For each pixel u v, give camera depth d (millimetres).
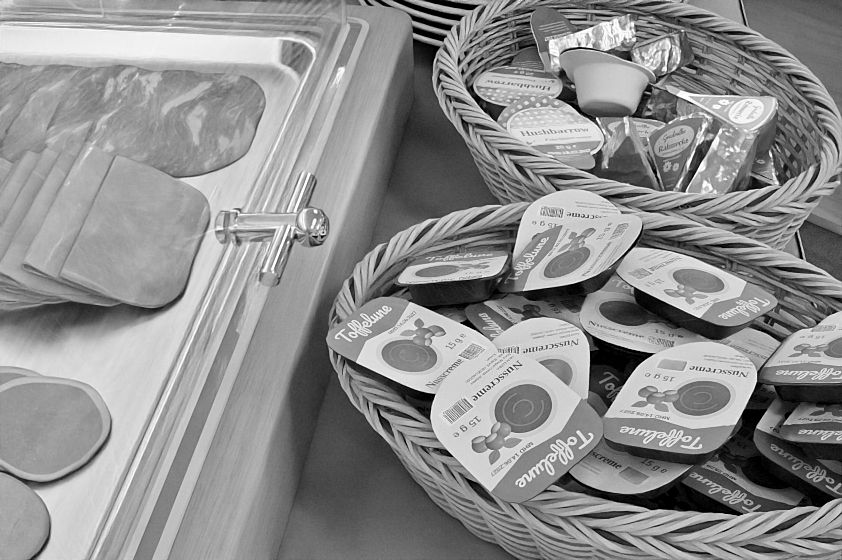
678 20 819
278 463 557
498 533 541
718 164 675
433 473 516
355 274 599
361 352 535
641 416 500
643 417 499
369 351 536
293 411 579
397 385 531
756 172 708
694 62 811
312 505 590
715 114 717
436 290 577
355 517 584
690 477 522
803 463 516
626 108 764
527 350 541
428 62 916
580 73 767
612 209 631
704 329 548
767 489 522
